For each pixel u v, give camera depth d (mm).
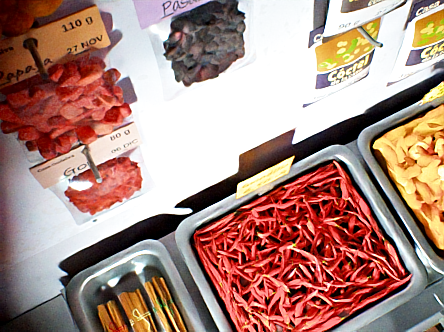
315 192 904
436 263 880
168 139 694
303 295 847
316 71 656
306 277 860
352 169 920
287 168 877
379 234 899
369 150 928
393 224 894
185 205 928
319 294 853
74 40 432
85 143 500
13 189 623
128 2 484
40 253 817
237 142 791
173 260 923
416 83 985
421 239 890
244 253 886
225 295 859
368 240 888
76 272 932
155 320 892
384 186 911
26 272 844
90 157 546
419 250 950
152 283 895
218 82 647
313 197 900
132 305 871
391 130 942
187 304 842
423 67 710
